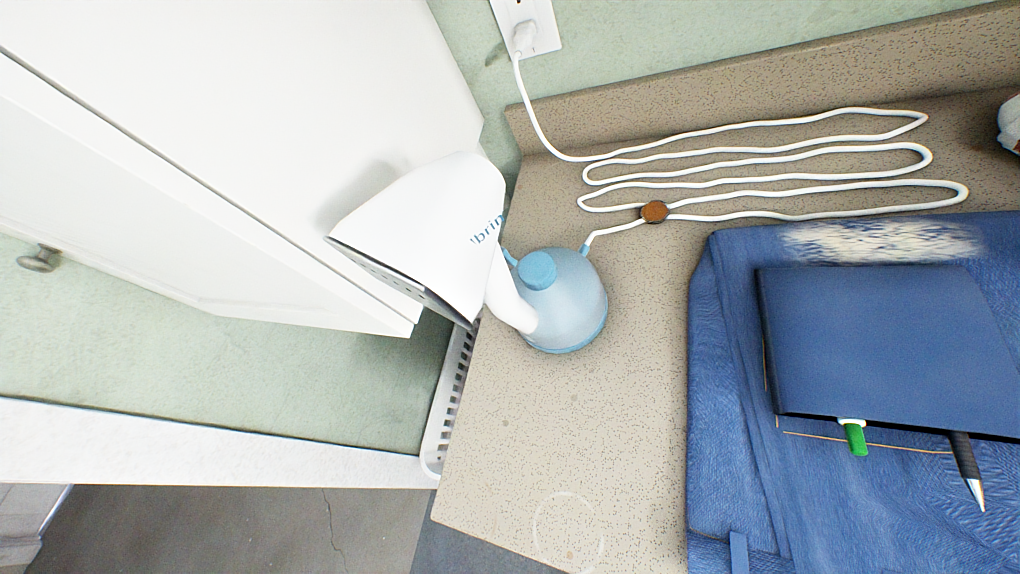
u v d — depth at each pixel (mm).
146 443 540
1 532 1938
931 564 238
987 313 265
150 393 556
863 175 389
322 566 1341
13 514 1973
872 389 267
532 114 465
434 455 1147
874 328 283
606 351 411
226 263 360
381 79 385
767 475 293
